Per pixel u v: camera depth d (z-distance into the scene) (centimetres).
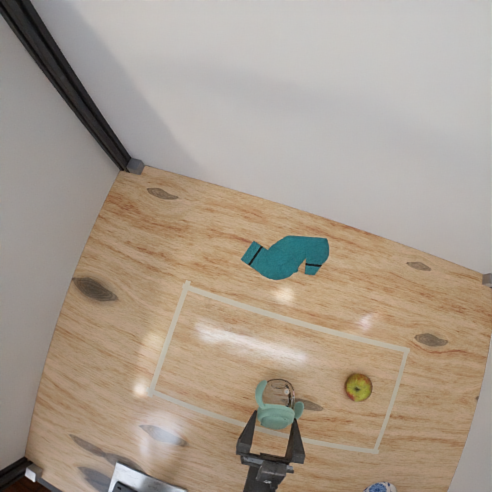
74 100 47.1
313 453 57.9
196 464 57.0
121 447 57.6
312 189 63.1
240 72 36.1
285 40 28.6
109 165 73.9
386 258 72.7
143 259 72.5
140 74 41.4
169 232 74.6
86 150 61.6
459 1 15.8
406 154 40.0
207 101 44.6
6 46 29.4
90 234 74.4
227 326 67.8
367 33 23.8
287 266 71.2
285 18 25.6
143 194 77.9
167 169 78.7
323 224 75.5
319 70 31.4
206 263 72.3
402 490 52.9
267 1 24.0
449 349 64.9
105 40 34.5
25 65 34.9
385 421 59.8
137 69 40.3
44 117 44.6
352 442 58.5
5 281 45.7
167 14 28.4
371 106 33.9
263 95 39.4
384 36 23.3
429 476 53.5
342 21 23.6
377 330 67.2
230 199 77.4
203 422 60.6
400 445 57.4
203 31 30.3
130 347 65.8
